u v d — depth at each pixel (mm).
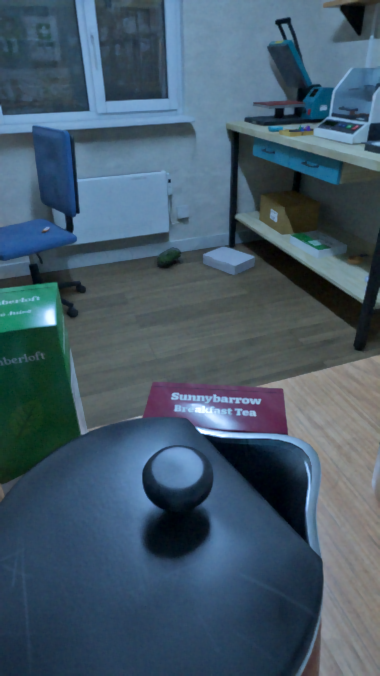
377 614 327
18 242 2287
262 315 2520
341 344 2247
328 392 544
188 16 2624
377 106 2026
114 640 118
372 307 2062
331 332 2347
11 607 127
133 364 2134
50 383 320
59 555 137
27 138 2660
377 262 1934
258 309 2582
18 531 147
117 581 130
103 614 123
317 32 2910
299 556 139
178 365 2120
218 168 3164
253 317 2502
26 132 2548
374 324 2409
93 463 170
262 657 116
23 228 2483
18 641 119
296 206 2849
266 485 200
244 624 121
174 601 125
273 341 2284
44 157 2407
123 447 177
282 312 2545
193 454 146
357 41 2598
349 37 2651
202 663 114
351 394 540
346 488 422
